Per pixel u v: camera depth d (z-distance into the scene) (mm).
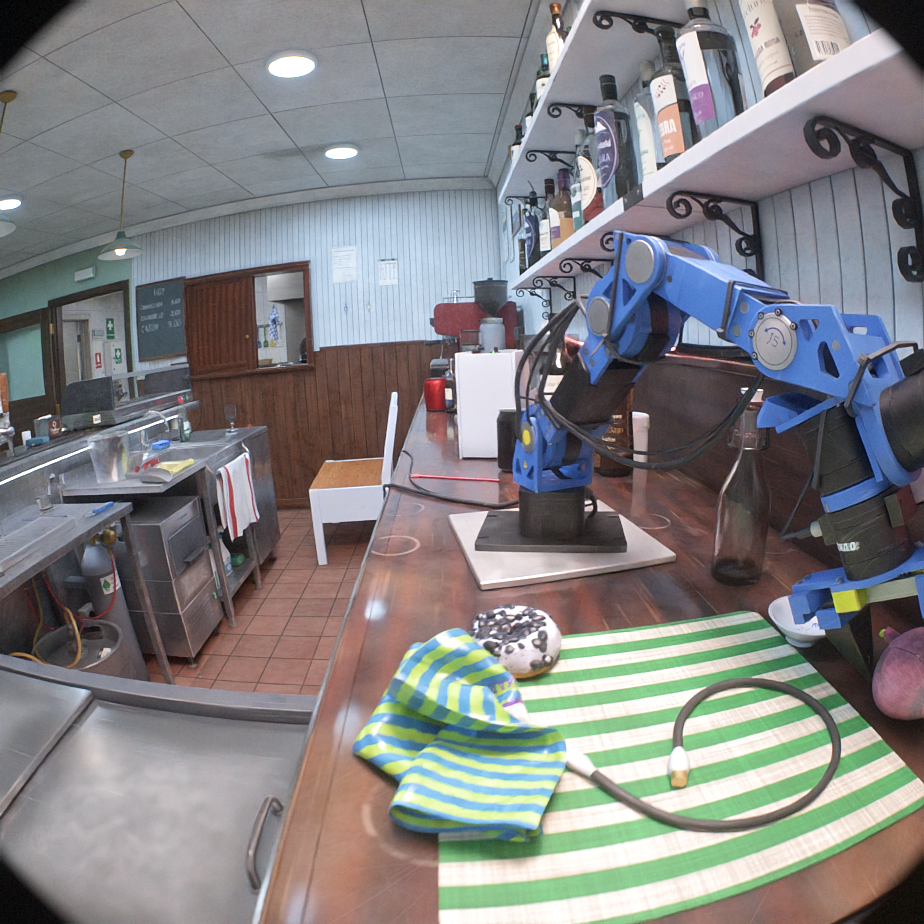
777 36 358
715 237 781
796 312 273
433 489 946
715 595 503
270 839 451
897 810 185
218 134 2333
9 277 3735
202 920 323
